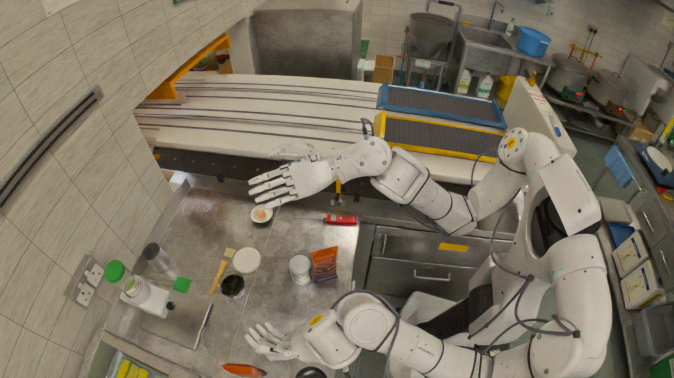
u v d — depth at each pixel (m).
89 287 0.620
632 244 1.402
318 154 0.602
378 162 0.569
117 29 0.636
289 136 1.122
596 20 2.339
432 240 1.200
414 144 1.051
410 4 2.886
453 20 2.913
